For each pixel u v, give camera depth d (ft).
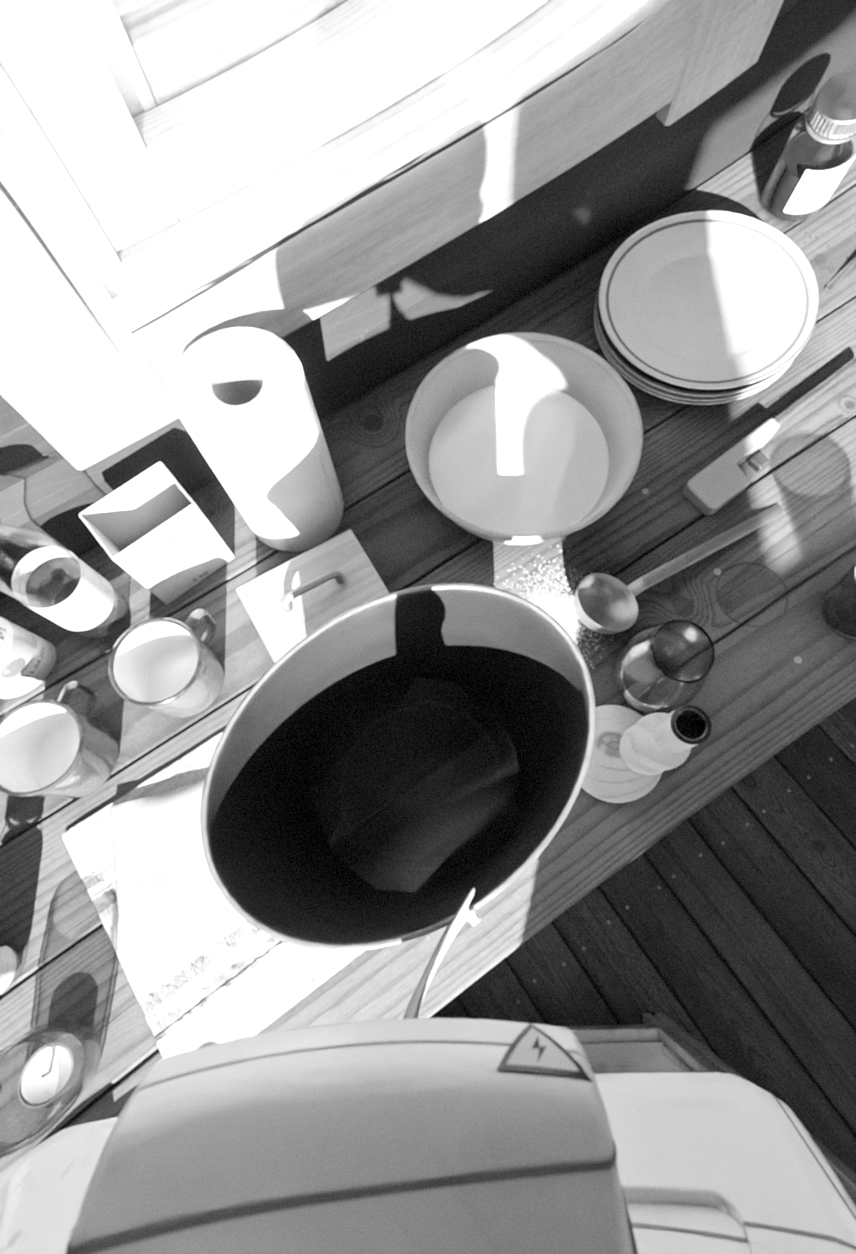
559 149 2.446
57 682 2.600
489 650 1.891
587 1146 0.302
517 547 2.707
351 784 2.116
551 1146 0.301
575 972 4.932
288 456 2.154
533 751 1.993
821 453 2.795
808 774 5.300
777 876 5.094
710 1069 3.621
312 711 1.907
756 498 2.744
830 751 5.348
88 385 2.072
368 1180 0.296
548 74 2.193
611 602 2.623
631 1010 4.860
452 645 1.927
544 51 2.195
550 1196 0.296
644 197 3.047
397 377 2.955
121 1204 0.299
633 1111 0.638
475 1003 4.888
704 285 2.911
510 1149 0.300
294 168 2.003
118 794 2.459
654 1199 0.569
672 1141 0.609
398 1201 0.294
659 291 2.909
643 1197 0.569
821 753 5.344
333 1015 2.238
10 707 2.565
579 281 3.076
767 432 2.753
